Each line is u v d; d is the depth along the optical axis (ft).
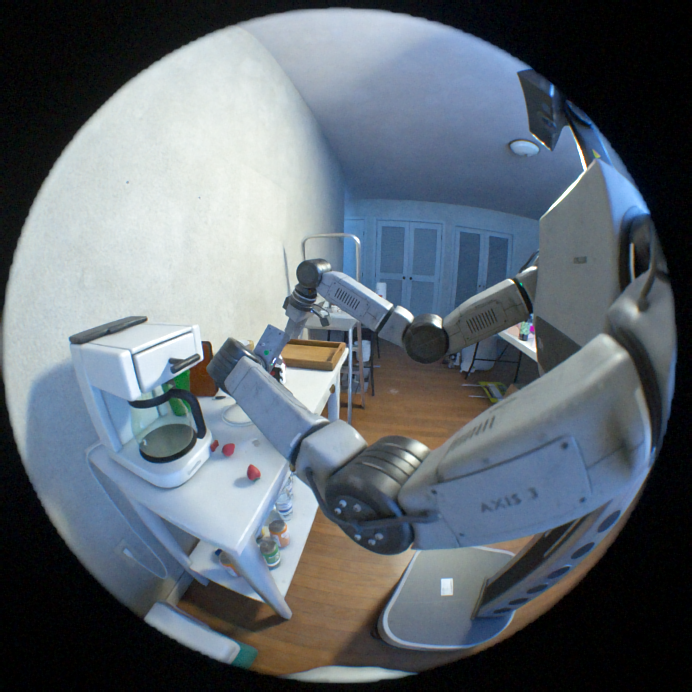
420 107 4.034
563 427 0.263
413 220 12.941
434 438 5.232
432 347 1.630
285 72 2.848
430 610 1.288
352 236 4.143
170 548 1.516
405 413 6.292
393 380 8.257
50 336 0.853
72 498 0.793
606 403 0.208
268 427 0.903
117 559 0.961
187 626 0.704
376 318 1.755
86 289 1.146
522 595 0.756
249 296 3.540
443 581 1.600
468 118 3.993
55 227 0.698
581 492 0.228
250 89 2.236
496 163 6.078
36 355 0.716
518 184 7.187
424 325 1.605
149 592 1.086
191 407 1.133
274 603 1.347
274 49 1.982
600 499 0.193
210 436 1.379
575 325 0.571
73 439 0.999
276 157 3.585
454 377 8.471
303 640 1.334
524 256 12.025
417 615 1.259
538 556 0.894
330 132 5.755
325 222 7.135
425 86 3.125
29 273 0.549
